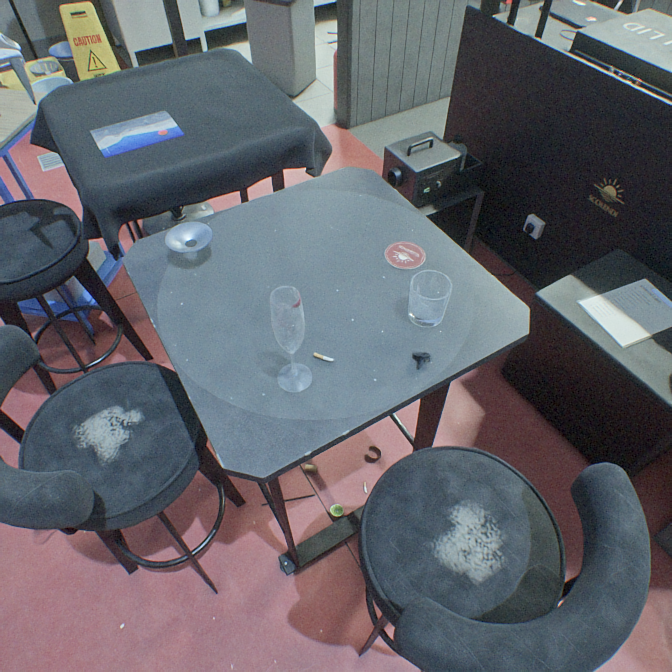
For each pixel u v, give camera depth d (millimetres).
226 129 1517
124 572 1698
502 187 2436
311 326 1035
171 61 1791
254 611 1622
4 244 1557
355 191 1322
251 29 3506
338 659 1539
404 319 1045
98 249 2373
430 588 938
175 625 1599
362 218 1252
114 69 3542
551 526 1018
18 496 845
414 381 949
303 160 1501
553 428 2024
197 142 1474
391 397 928
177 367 973
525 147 2216
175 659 1542
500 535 999
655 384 1544
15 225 1611
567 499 1843
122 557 1586
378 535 1005
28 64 3539
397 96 3490
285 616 1613
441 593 933
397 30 3141
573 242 2202
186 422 1166
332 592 1655
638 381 1561
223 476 1610
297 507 1832
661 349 1627
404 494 1050
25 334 1091
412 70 3407
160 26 3898
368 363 976
